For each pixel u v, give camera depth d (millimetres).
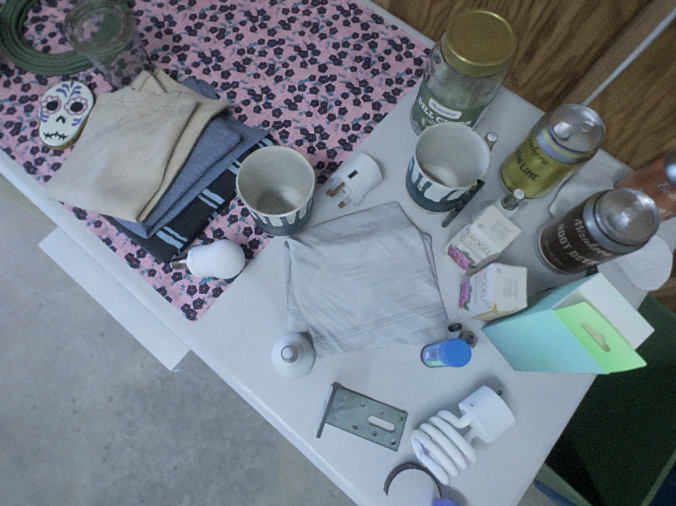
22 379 1250
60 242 508
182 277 476
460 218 501
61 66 545
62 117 526
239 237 491
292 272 463
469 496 414
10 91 548
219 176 491
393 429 432
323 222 488
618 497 753
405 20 890
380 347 453
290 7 593
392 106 546
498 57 397
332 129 535
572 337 315
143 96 501
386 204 497
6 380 1249
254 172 433
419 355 454
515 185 474
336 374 447
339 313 459
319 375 447
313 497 1164
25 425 1213
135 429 1212
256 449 1198
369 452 425
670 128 690
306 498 1163
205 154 487
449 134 440
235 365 449
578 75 726
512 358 434
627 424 867
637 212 376
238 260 439
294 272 461
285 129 534
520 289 372
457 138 442
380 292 466
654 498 786
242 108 543
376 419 434
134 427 1213
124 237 490
